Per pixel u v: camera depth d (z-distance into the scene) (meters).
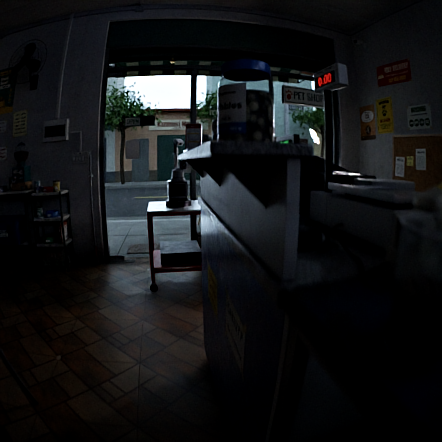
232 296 0.718
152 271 2.346
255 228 0.516
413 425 0.118
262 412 0.461
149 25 2.730
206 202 1.141
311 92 3.140
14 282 2.212
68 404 0.965
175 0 2.607
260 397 0.478
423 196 0.344
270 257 0.441
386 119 2.805
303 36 3.081
